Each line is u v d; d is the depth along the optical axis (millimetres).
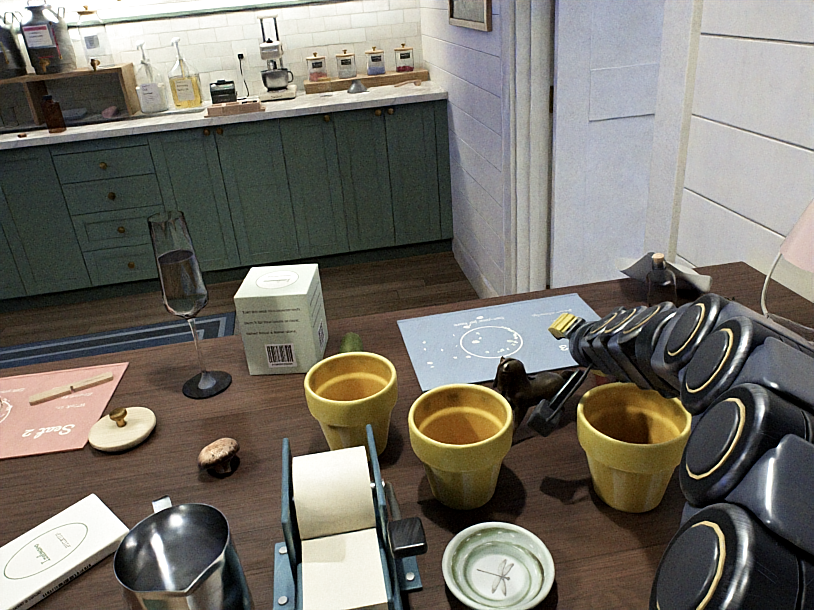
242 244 3399
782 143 979
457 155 3186
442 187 3431
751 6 1002
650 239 1385
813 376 255
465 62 2780
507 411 629
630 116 2229
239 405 845
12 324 3280
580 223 2369
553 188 2315
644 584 550
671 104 1233
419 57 3712
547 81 2180
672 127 1241
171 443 784
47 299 3428
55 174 3115
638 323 440
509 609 513
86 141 3074
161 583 558
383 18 3596
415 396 829
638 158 2297
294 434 779
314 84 3497
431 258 3584
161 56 3511
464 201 3175
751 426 224
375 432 701
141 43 3297
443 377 857
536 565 563
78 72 3249
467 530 591
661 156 1295
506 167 2351
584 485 661
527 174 2308
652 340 395
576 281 2469
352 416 670
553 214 2351
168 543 550
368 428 609
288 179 3292
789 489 205
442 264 3495
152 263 3378
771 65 977
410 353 920
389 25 3615
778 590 185
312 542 546
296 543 550
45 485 734
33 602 583
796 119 943
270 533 639
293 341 881
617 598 540
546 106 2215
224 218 3327
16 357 2949
